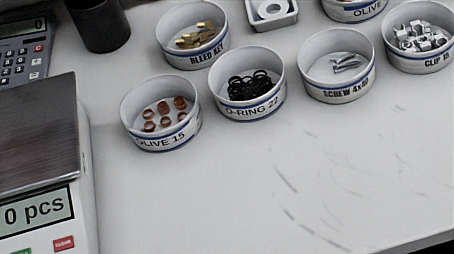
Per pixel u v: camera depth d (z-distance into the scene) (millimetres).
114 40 1457
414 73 1330
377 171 1215
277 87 1293
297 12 1430
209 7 1454
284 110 1321
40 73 1442
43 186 1156
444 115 1268
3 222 1149
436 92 1301
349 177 1215
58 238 1136
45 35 1505
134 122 1345
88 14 1405
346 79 1343
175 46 1453
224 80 1372
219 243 1170
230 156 1273
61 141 1198
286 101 1333
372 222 1158
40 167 1170
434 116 1270
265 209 1198
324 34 1362
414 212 1159
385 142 1249
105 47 1459
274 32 1446
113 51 1471
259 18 1459
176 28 1470
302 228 1167
